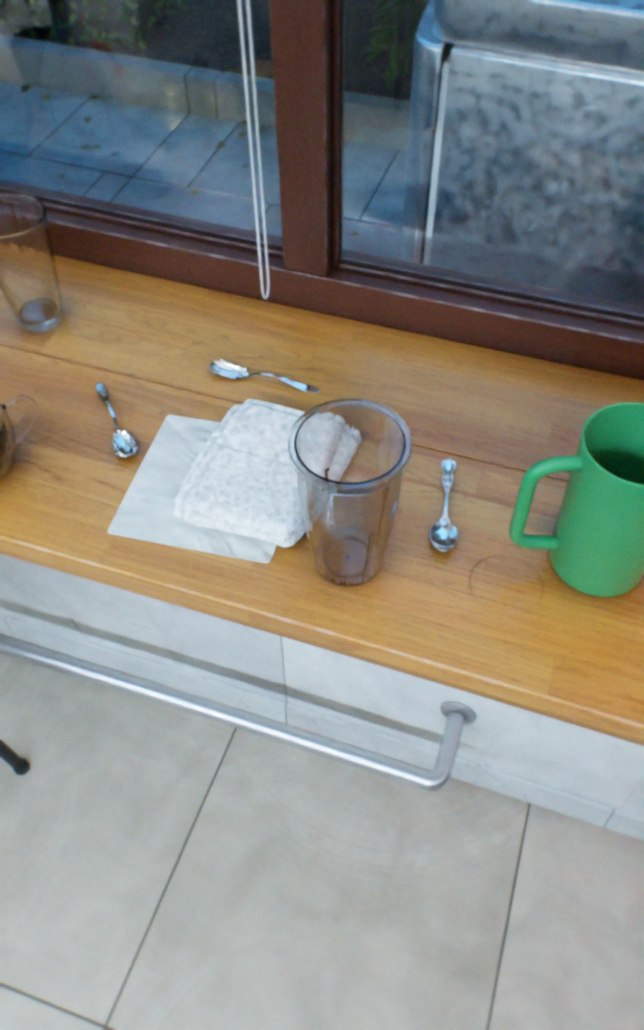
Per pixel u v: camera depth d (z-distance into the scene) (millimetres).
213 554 889
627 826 1507
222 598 855
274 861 1508
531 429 1000
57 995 1384
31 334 1111
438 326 1092
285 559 884
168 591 872
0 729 1666
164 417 1016
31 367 1071
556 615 841
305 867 1501
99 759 1626
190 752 1633
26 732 1662
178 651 1606
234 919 1450
